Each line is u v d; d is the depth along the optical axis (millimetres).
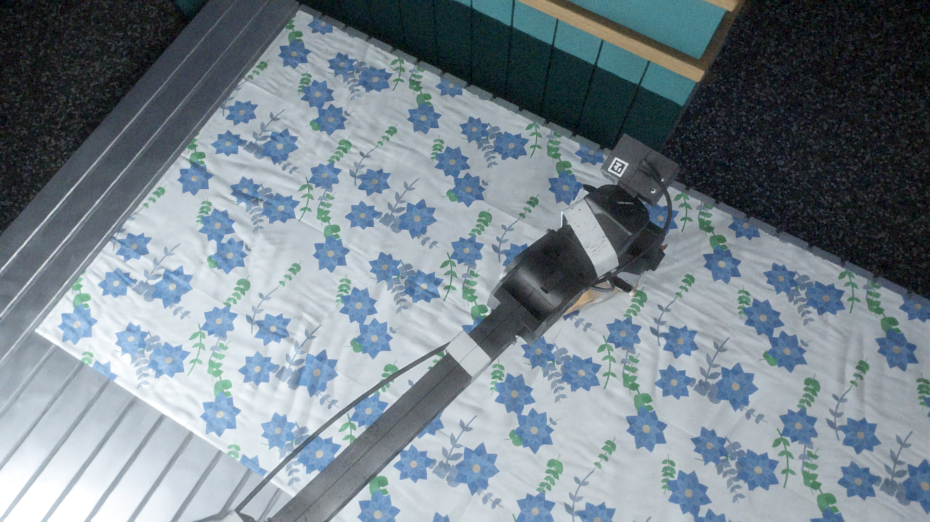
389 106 1188
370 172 1140
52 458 978
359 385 1008
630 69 1204
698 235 1090
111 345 1036
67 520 946
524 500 946
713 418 984
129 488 960
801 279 1060
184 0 2053
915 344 1020
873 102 2143
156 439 985
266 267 1080
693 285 1059
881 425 978
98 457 977
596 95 1326
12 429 993
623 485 952
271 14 1267
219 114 1186
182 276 1076
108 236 1111
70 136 2137
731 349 1021
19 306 1062
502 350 583
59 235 1106
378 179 1135
